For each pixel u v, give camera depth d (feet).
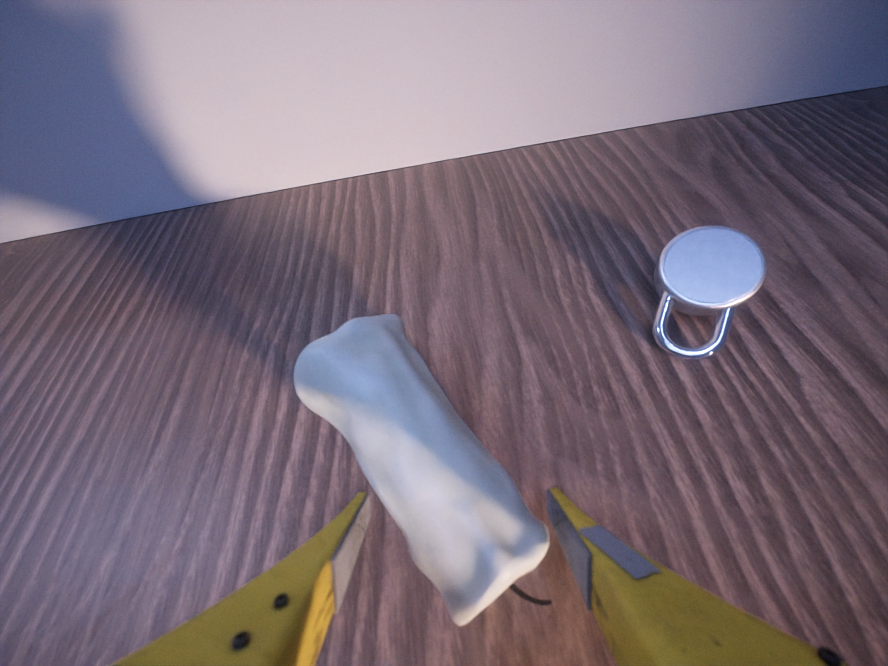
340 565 0.302
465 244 0.812
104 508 0.539
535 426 0.542
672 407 0.536
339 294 0.760
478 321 0.675
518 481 0.498
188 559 0.484
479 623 0.410
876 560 0.402
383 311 0.717
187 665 0.190
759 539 0.427
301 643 0.229
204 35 0.739
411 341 0.665
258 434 0.585
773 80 0.981
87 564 0.493
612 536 0.301
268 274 0.826
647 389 0.558
